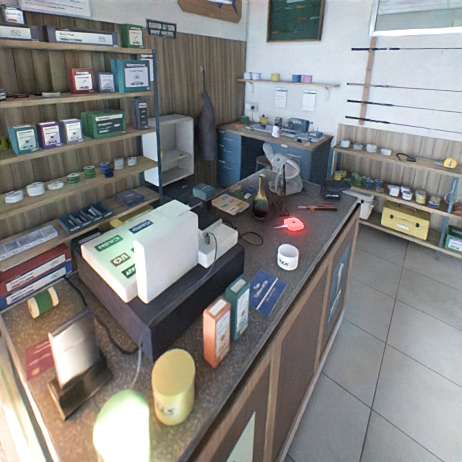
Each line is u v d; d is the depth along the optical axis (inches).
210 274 29.14
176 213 37.60
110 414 17.47
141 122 82.72
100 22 77.87
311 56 115.61
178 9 98.79
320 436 46.14
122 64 74.53
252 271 35.11
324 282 42.19
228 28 122.45
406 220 94.47
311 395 51.84
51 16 68.19
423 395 52.30
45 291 29.06
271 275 34.22
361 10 100.52
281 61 124.95
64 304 29.72
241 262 33.70
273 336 28.03
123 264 27.91
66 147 65.47
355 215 52.55
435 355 59.64
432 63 90.14
